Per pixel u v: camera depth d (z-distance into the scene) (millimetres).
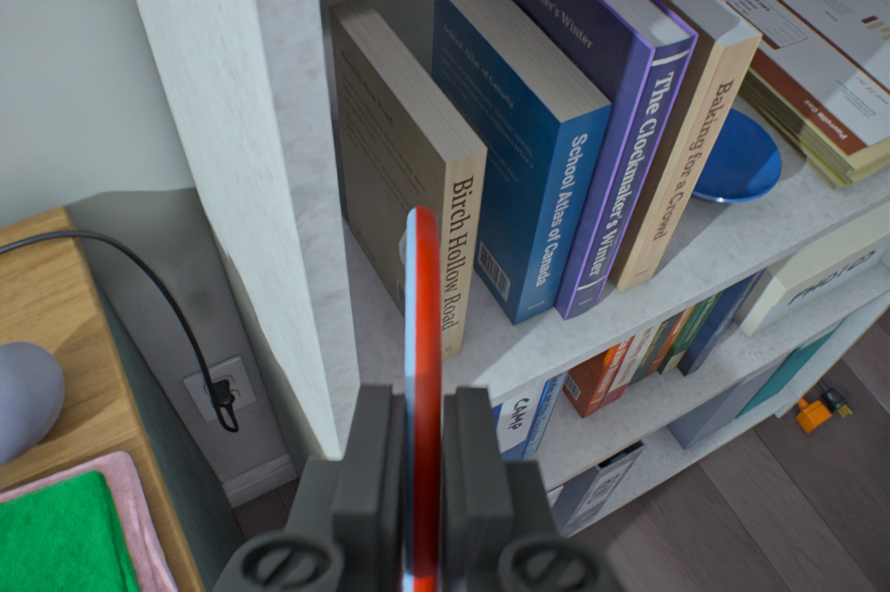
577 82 370
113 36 491
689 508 1196
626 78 347
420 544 116
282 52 184
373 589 81
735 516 1190
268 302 429
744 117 599
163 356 796
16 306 504
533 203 412
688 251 552
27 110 499
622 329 512
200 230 678
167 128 573
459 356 496
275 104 196
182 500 574
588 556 79
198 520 617
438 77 458
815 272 805
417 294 121
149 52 514
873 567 1145
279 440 1093
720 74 366
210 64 271
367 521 82
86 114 526
